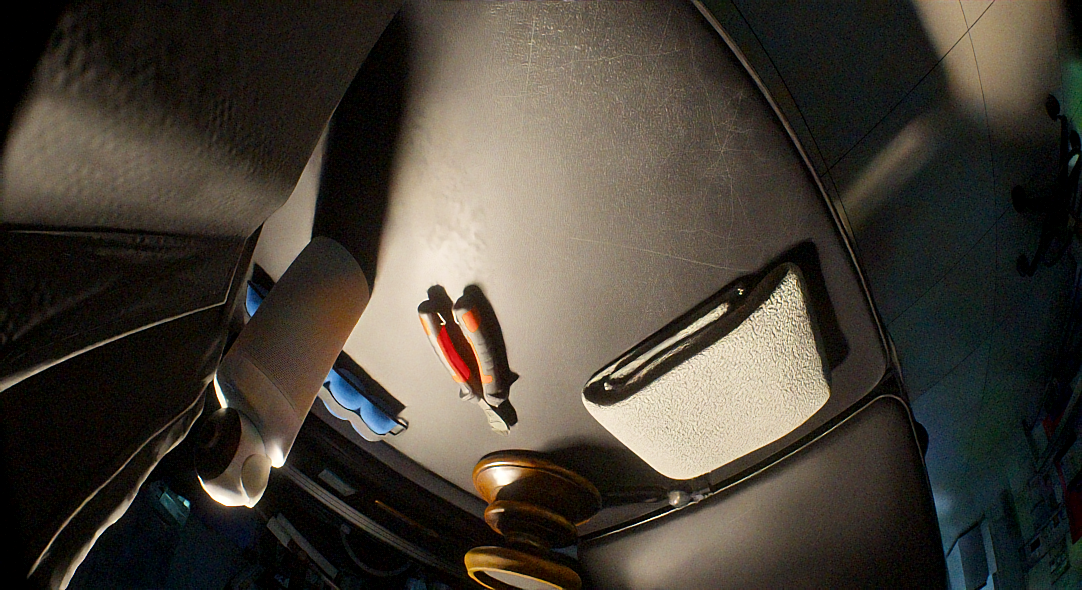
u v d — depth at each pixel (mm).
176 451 673
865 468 324
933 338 803
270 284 379
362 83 218
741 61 184
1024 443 1035
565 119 221
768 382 264
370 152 254
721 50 180
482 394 396
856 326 269
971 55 308
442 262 310
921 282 709
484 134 234
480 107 222
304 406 248
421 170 258
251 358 208
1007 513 2128
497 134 233
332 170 268
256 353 212
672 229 255
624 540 615
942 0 287
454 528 871
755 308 255
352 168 264
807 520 381
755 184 220
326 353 275
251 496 186
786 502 406
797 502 394
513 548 423
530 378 385
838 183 647
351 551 1539
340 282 295
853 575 319
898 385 324
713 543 487
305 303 259
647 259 274
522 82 209
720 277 271
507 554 409
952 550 2782
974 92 352
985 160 421
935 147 491
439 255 306
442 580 1027
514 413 431
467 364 391
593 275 293
